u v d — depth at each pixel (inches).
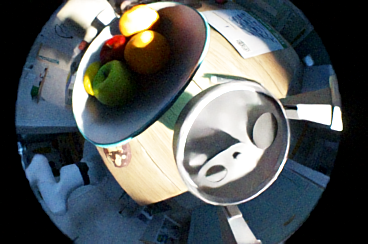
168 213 35.07
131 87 5.01
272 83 4.78
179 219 33.70
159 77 6.08
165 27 4.93
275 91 4.72
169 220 32.40
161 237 21.20
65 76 36.24
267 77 4.88
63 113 29.30
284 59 4.20
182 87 2.51
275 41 4.16
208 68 5.83
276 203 8.21
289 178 10.42
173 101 2.57
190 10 2.79
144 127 2.68
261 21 4.31
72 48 29.04
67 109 33.67
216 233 12.74
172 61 5.33
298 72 21.60
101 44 4.96
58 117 24.38
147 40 3.48
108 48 4.28
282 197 7.95
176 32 4.72
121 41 3.98
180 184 5.87
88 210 13.01
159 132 6.28
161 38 3.87
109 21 4.40
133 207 34.27
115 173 7.04
